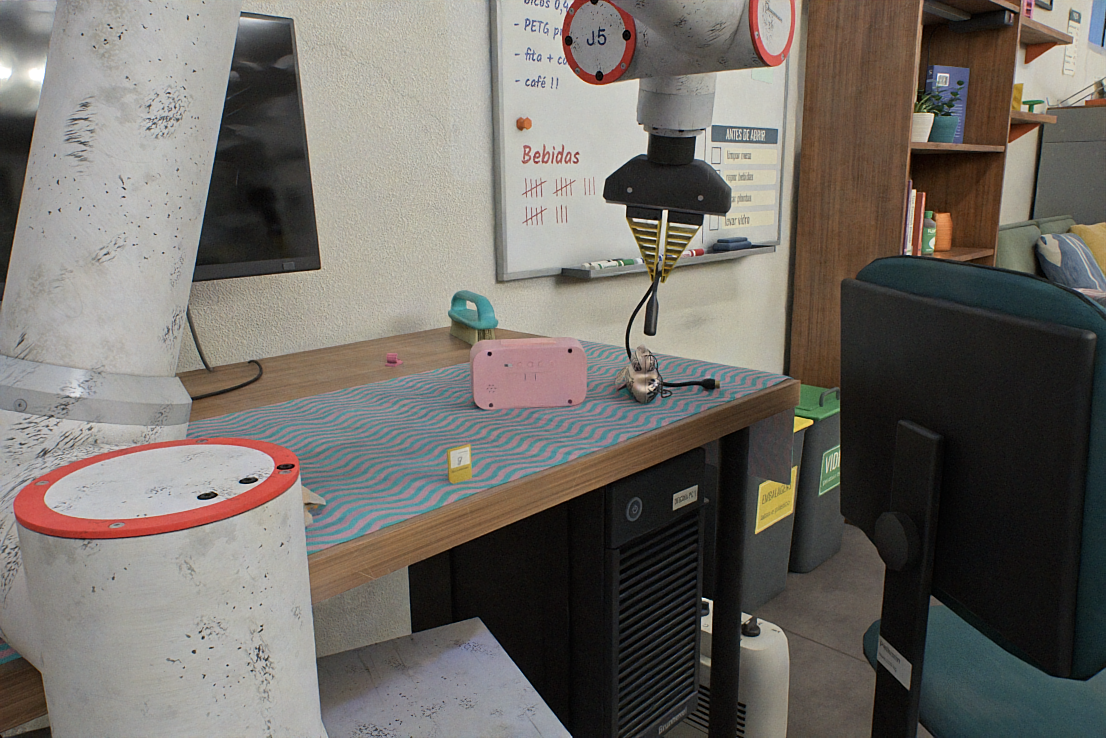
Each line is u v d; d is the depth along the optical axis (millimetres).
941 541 834
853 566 2165
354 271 1381
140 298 448
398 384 1080
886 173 2176
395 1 1360
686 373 1120
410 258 1458
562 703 1008
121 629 327
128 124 435
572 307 1780
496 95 1524
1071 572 674
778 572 1998
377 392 1040
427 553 664
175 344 479
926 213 2527
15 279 437
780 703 1393
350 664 599
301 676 385
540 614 1018
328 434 873
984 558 771
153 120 442
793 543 2117
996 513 747
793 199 2390
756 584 1925
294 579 376
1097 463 648
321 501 670
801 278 2395
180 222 463
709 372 1124
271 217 1060
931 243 2533
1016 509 721
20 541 339
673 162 871
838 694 1635
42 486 365
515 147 1572
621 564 930
